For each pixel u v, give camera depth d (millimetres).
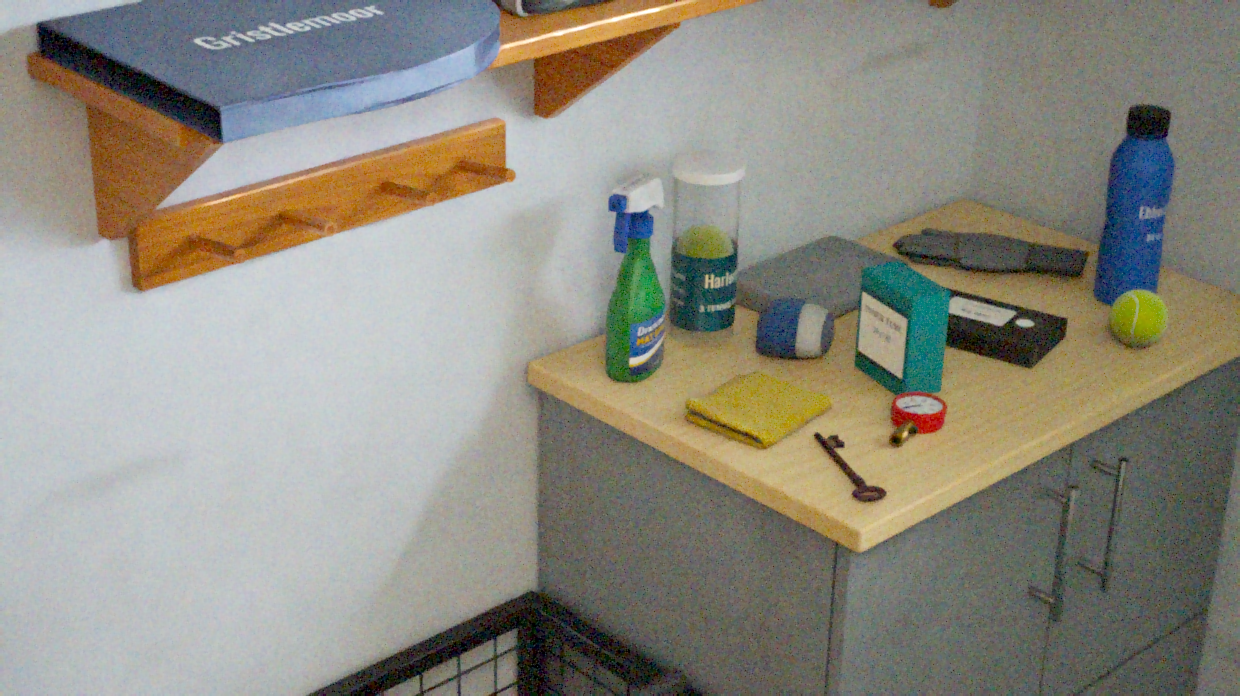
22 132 1765
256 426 2054
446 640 2306
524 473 2353
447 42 1696
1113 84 2570
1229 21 2426
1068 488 2194
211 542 2063
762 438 2092
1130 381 2260
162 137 1608
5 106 1745
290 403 2075
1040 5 2618
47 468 1897
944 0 2565
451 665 2376
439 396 2218
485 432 2286
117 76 1679
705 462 2095
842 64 2508
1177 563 2518
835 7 2463
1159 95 2526
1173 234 2568
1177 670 2621
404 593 2282
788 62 2437
